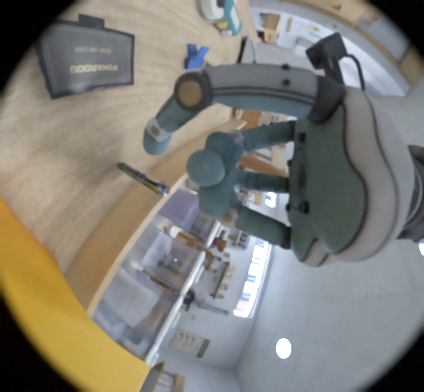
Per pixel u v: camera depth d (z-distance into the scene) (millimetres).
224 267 2180
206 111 335
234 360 726
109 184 136
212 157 50
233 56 234
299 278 1280
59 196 51
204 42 115
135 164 182
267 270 2242
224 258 2314
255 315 1501
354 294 368
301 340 450
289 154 4301
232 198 76
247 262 2327
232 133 77
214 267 2144
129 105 105
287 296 1243
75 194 75
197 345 919
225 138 62
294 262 1632
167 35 57
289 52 757
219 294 1669
